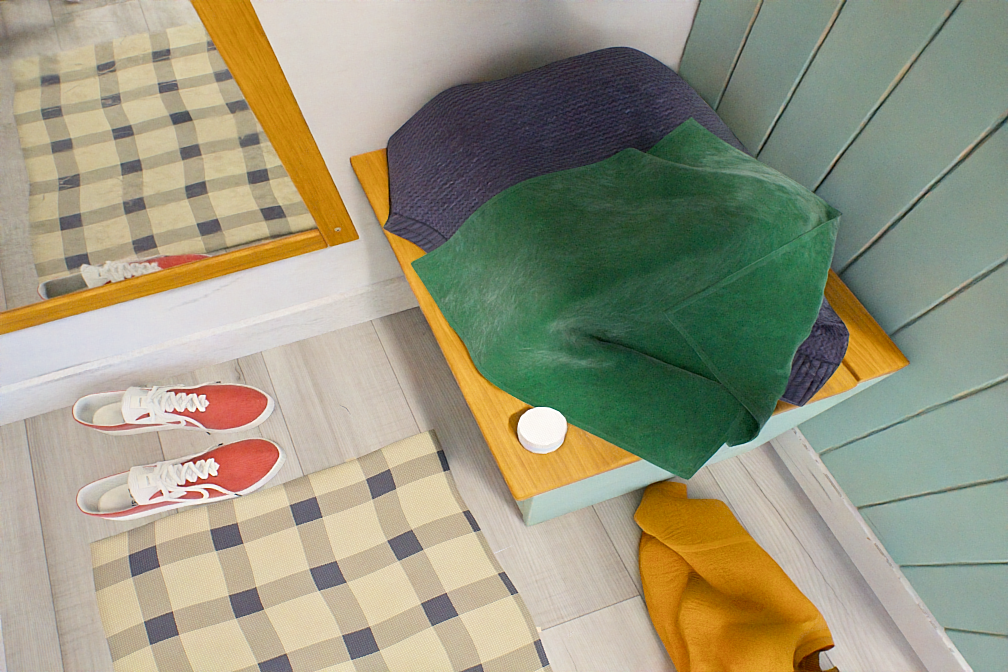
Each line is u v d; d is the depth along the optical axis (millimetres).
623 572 929
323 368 1075
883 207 573
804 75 598
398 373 1070
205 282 873
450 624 894
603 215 578
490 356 572
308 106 648
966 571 682
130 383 1042
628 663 876
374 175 698
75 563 939
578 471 552
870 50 515
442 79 673
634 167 606
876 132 545
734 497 976
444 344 607
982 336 534
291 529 953
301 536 949
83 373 965
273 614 903
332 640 888
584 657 880
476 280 607
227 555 937
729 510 930
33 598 918
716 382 578
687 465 565
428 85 675
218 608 907
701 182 571
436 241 647
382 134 720
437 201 635
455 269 627
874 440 732
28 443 1020
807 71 587
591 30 678
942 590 735
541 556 939
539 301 545
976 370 555
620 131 629
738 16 640
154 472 911
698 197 567
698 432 560
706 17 686
